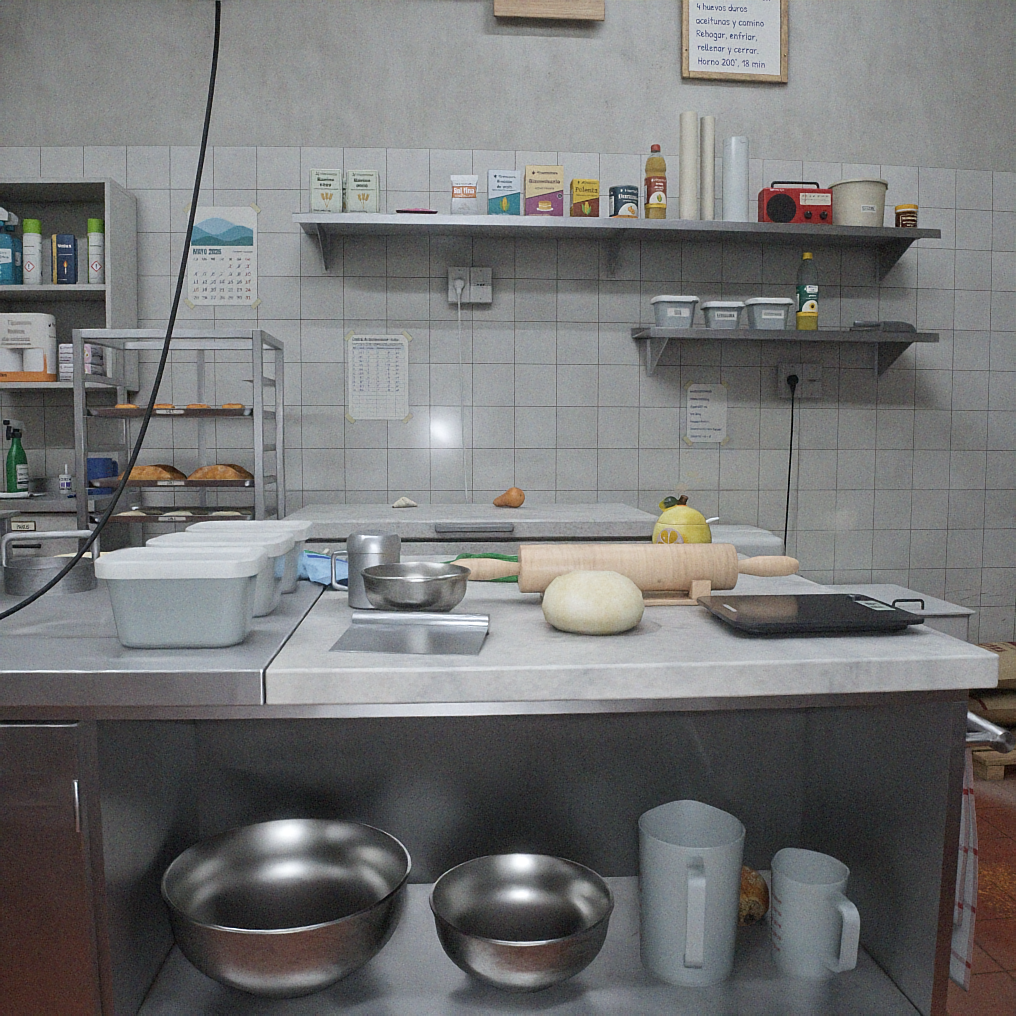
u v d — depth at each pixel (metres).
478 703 0.867
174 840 1.111
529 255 3.190
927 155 3.268
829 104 3.228
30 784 0.841
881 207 3.033
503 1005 0.977
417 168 3.139
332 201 2.899
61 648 0.902
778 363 3.284
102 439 3.128
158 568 0.878
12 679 0.814
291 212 3.119
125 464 2.825
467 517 2.615
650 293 3.231
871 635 0.974
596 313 3.222
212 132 3.079
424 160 3.139
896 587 3.261
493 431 3.226
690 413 3.271
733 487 3.305
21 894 0.848
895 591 3.177
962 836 1.046
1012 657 3.048
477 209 3.051
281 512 2.871
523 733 1.250
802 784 1.286
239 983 0.920
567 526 2.577
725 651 0.905
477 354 3.202
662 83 3.179
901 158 3.262
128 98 3.049
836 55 3.216
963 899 1.043
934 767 0.936
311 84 3.091
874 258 3.281
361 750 1.235
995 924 1.969
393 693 0.840
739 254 3.244
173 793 1.112
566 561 1.141
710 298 3.248
